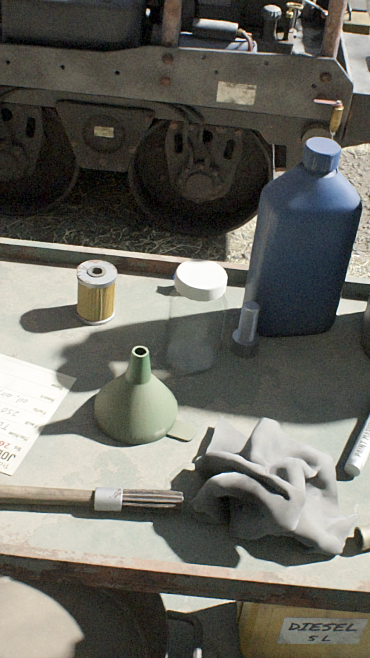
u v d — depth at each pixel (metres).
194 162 2.442
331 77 2.248
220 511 0.829
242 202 2.642
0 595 1.410
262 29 2.372
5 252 1.125
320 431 0.951
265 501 0.790
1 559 0.776
